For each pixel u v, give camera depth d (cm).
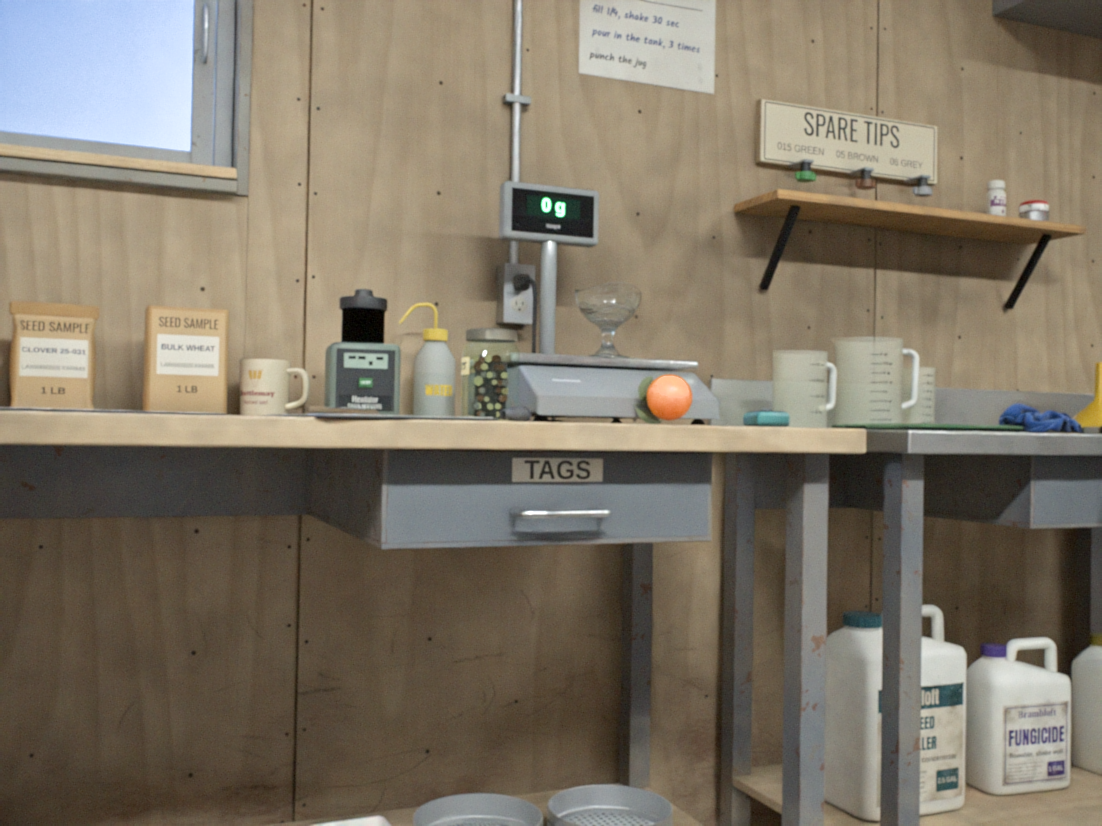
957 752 192.8
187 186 177.6
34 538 170.7
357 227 190.8
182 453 173.6
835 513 229.1
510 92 202.1
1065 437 173.8
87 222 174.1
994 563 245.6
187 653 179.2
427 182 195.8
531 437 132.3
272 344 185.0
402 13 194.4
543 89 204.7
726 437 142.8
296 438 121.5
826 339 228.7
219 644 181.2
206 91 188.2
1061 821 189.2
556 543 138.8
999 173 247.5
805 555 153.1
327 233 188.8
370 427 124.7
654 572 212.5
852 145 229.4
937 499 197.5
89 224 174.2
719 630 218.0
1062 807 196.4
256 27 184.6
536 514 133.7
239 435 119.1
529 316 198.0
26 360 160.2
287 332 186.0
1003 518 182.8
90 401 164.3
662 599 213.1
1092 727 216.7
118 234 175.9
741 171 221.2
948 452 164.8
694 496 146.5
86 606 173.4
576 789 187.2
